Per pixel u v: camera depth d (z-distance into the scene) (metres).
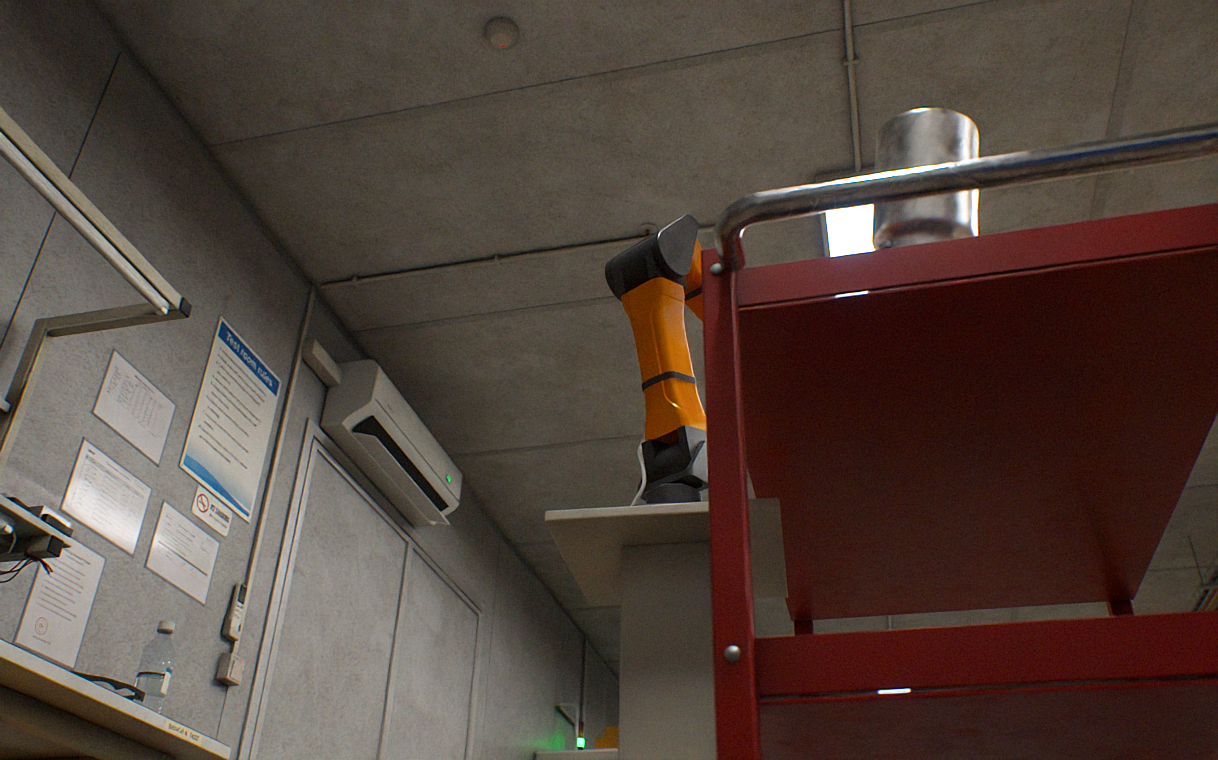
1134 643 0.651
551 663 7.071
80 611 2.893
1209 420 0.982
